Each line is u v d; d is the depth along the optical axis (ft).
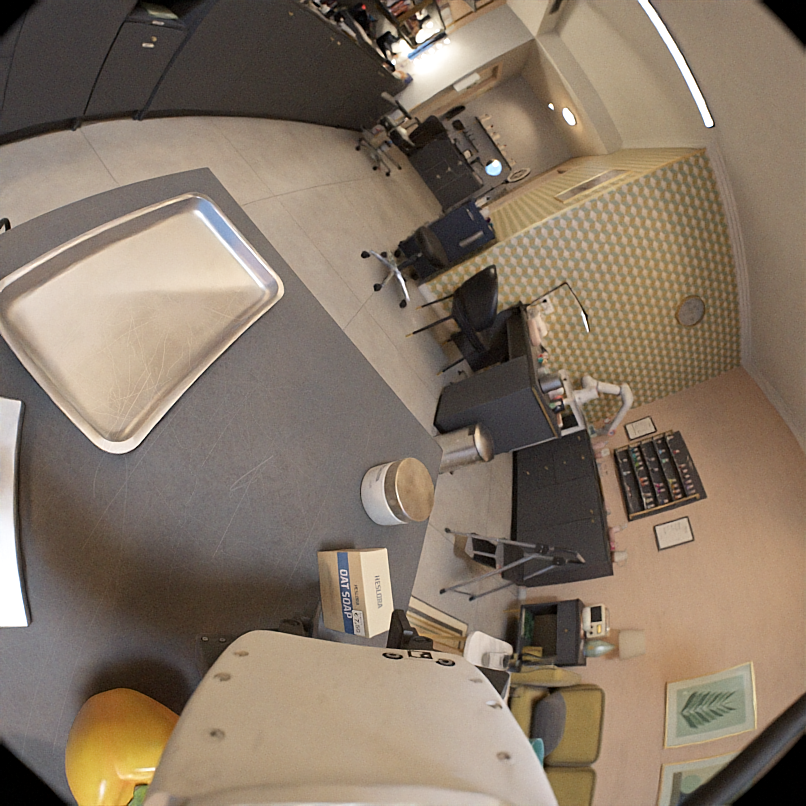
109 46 1.354
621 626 5.290
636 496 7.540
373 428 1.314
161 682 0.392
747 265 5.294
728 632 3.326
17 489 0.324
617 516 7.586
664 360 8.320
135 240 0.685
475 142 15.337
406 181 13.450
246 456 0.825
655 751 2.427
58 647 0.265
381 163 11.592
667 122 5.328
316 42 3.935
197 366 0.719
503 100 13.218
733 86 2.232
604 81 6.804
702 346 7.538
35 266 0.397
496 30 7.309
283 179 5.754
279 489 0.871
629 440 9.008
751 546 4.171
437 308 9.502
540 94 11.746
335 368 1.255
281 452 0.924
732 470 5.756
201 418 0.752
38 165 1.712
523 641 5.941
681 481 6.677
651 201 5.781
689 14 1.704
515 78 12.124
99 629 0.355
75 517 0.417
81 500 0.441
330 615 0.781
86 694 0.252
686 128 4.700
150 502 0.570
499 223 9.853
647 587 5.565
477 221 7.515
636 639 4.390
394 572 1.100
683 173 4.967
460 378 9.389
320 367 1.189
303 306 1.223
